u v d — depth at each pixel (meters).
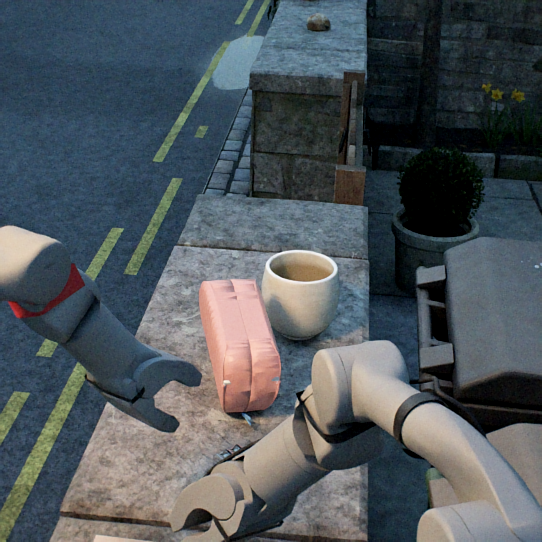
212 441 1.329
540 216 4.509
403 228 3.603
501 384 1.373
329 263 1.588
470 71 5.268
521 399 1.381
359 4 4.298
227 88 6.294
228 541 0.874
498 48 5.198
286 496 0.864
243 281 1.439
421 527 0.584
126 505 1.202
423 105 5.016
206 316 1.408
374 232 4.259
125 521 1.198
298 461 0.831
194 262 1.842
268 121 3.256
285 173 3.340
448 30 5.175
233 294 1.407
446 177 3.478
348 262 1.871
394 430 0.655
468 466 0.593
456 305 1.599
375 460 2.776
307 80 3.169
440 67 5.272
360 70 3.039
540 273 1.656
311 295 1.512
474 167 3.534
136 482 1.244
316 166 3.311
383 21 5.188
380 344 0.770
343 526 1.184
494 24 5.139
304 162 3.309
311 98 3.203
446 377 1.575
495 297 1.565
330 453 0.797
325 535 1.179
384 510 2.580
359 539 1.176
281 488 0.854
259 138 3.286
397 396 0.673
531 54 5.191
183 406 1.402
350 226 2.030
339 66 3.269
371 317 3.553
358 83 3.034
